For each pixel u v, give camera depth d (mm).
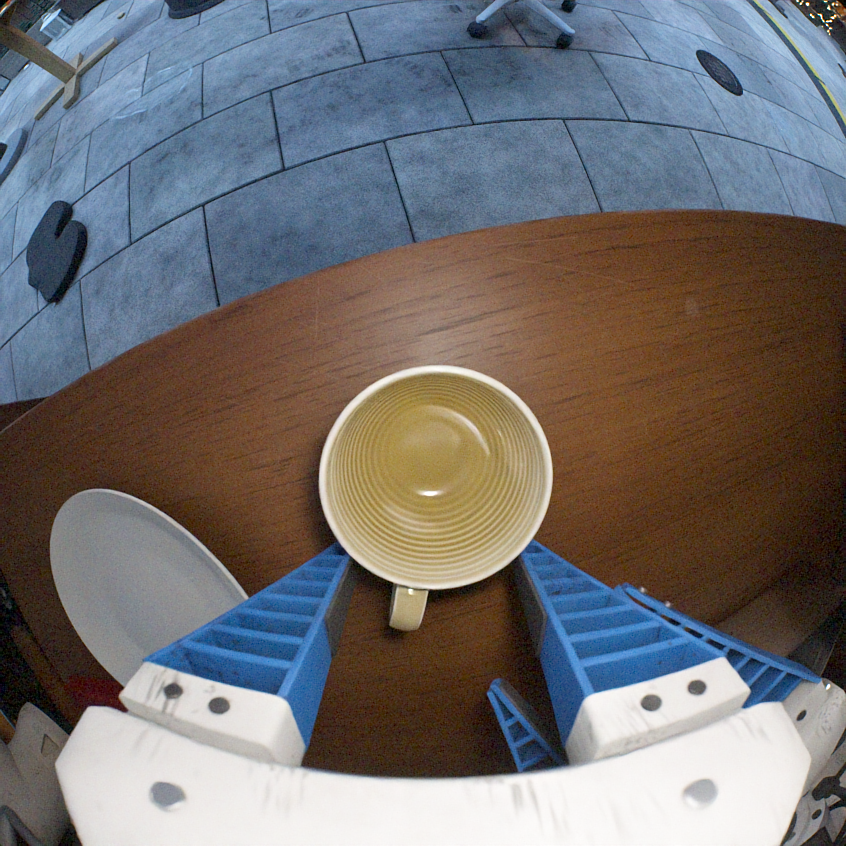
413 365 151
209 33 842
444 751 184
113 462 153
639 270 146
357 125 973
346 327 148
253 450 154
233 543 160
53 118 822
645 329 150
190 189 981
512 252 145
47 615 168
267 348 148
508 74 944
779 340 152
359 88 947
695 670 54
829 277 146
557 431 156
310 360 149
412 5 872
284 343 148
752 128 944
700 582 171
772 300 149
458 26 899
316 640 80
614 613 83
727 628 164
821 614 121
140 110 896
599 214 143
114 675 153
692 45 865
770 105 899
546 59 929
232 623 84
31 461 151
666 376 154
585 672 65
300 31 881
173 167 961
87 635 151
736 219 142
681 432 158
